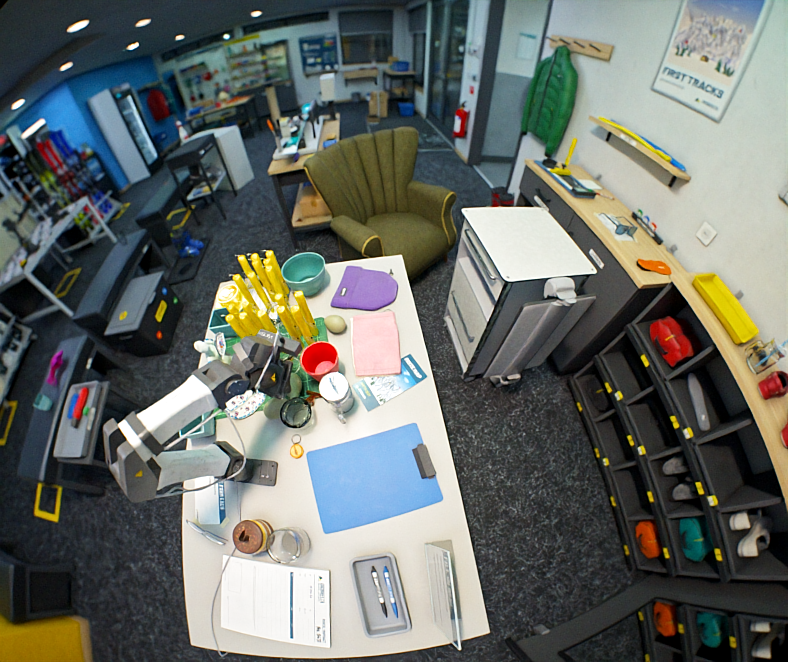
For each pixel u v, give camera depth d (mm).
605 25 805
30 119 1674
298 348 638
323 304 993
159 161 3977
